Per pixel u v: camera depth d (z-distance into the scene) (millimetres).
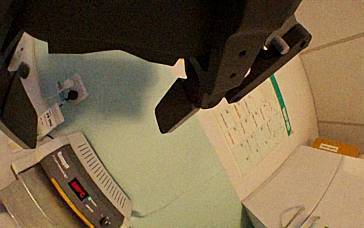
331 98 570
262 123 642
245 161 633
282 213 412
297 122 713
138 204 537
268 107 647
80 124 477
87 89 477
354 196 156
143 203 541
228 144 609
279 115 668
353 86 344
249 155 637
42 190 204
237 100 71
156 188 550
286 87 676
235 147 617
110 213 330
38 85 394
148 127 533
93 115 487
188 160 570
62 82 449
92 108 485
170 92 81
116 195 424
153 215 553
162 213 560
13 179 137
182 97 72
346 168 283
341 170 306
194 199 586
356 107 357
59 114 350
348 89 394
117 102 505
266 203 527
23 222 87
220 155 604
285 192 504
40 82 422
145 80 521
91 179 350
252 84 61
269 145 662
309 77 705
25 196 136
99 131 495
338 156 377
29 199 143
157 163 546
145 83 522
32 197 157
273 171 686
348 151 346
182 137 560
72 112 467
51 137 387
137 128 525
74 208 259
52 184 255
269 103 647
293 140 712
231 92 69
